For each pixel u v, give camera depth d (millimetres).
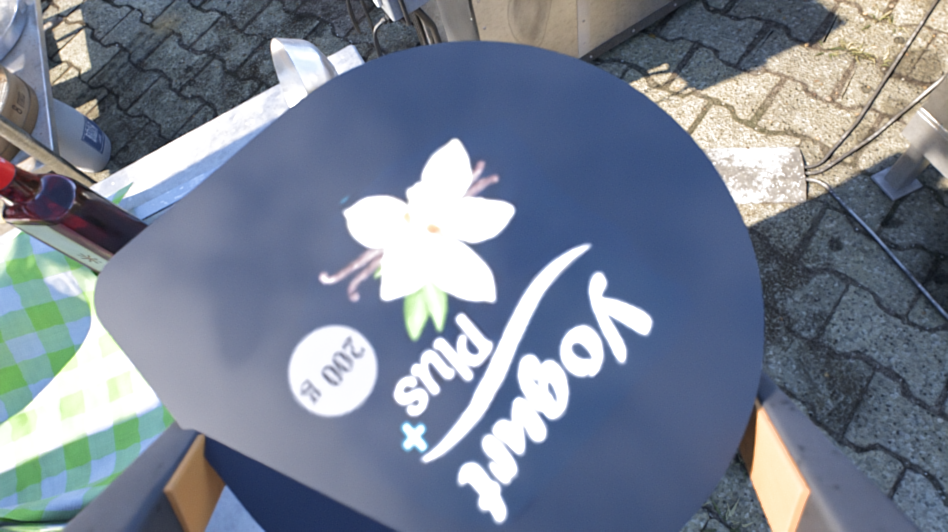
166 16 1975
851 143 1337
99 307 111
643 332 105
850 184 1299
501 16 1238
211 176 116
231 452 104
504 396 104
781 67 1452
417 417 104
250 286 110
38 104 1349
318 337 108
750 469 106
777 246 1274
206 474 105
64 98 1906
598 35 1451
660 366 103
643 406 102
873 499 84
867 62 1413
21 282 454
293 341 108
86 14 2064
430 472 101
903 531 79
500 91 117
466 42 120
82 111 1865
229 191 115
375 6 1812
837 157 1331
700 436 101
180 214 114
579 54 1467
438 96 117
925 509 1036
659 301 106
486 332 106
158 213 508
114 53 1951
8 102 1263
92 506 91
